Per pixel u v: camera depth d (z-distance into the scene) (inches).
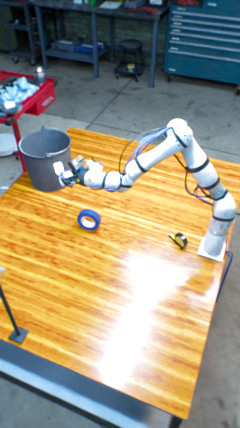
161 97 178.68
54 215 75.24
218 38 165.27
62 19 207.11
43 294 60.86
